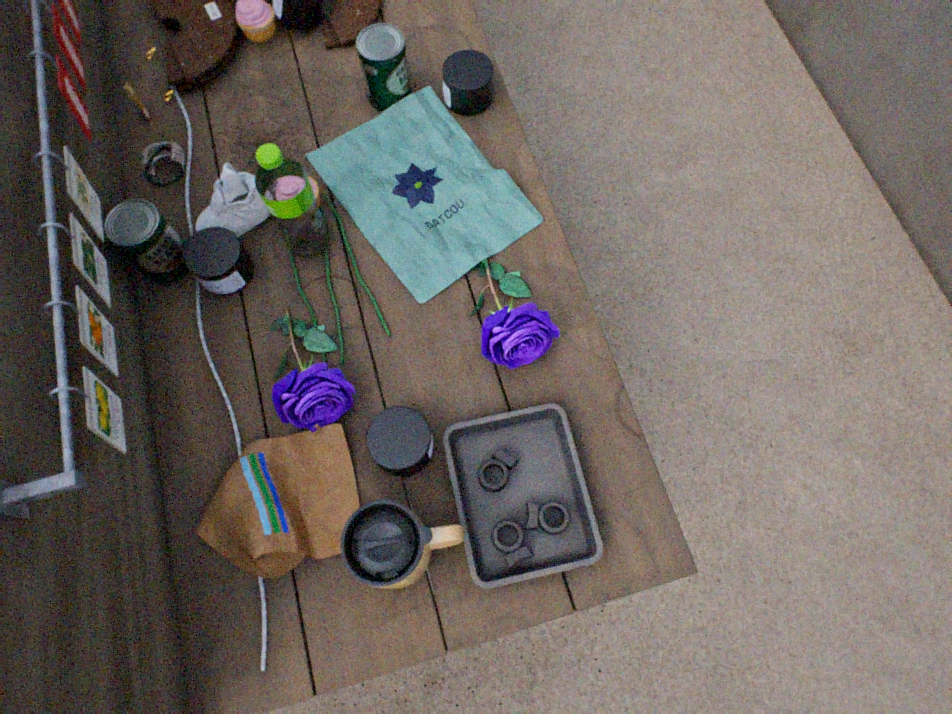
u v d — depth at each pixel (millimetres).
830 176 1935
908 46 1689
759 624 1504
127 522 722
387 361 894
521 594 786
